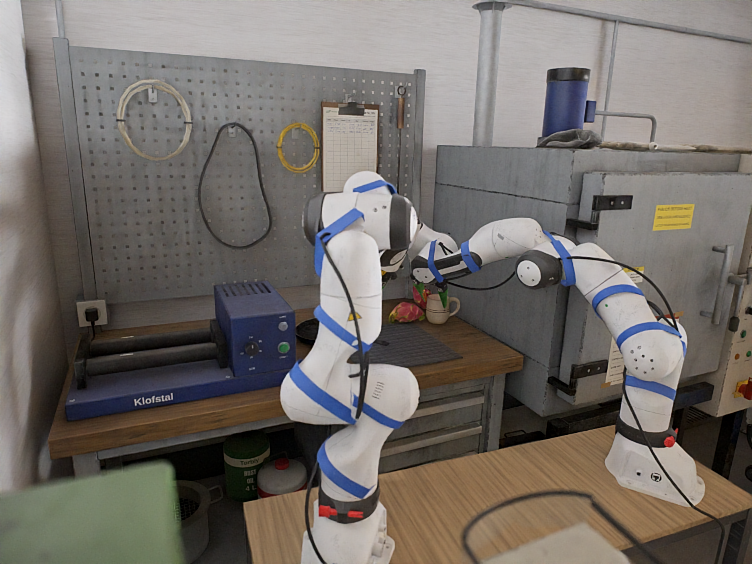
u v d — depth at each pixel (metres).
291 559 1.003
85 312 1.671
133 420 1.209
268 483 1.666
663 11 2.502
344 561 0.920
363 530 0.957
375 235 0.950
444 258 1.526
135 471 0.311
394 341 1.720
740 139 2.968
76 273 1.733
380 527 0.999
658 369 1.120
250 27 1.769
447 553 1.028
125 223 1.758
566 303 1.580
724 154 1.717
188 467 2.065
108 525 0.267
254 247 1.879
